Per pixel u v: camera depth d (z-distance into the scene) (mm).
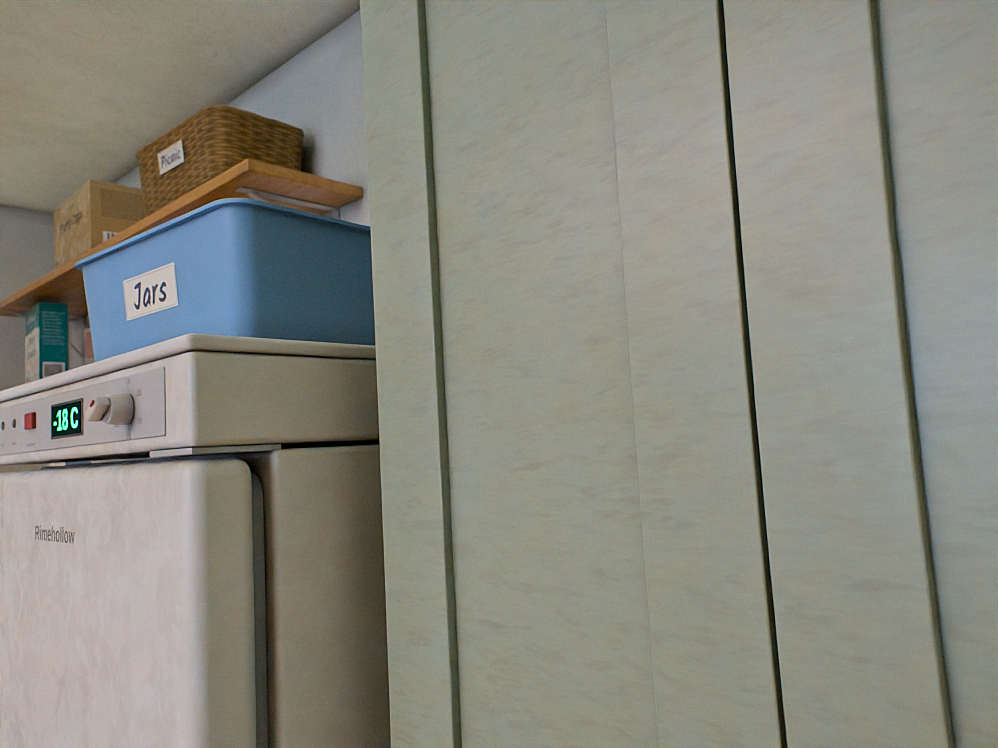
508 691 514
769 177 391
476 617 537
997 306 329
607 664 460
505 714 516
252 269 737
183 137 1509
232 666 552
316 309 791
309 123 1612
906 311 353
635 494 450
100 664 641
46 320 2150
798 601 375
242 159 1466
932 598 339
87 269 919
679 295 424
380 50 616
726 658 400
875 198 356
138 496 601
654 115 438
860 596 356
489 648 527
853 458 359
